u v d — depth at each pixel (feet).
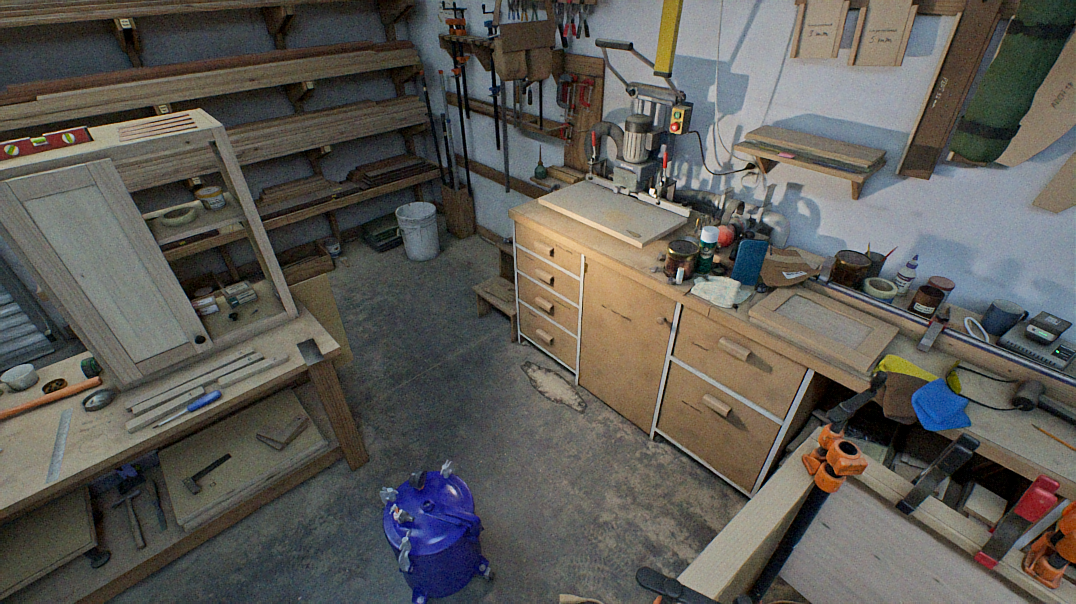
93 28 7.900
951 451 2.205
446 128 12.122
